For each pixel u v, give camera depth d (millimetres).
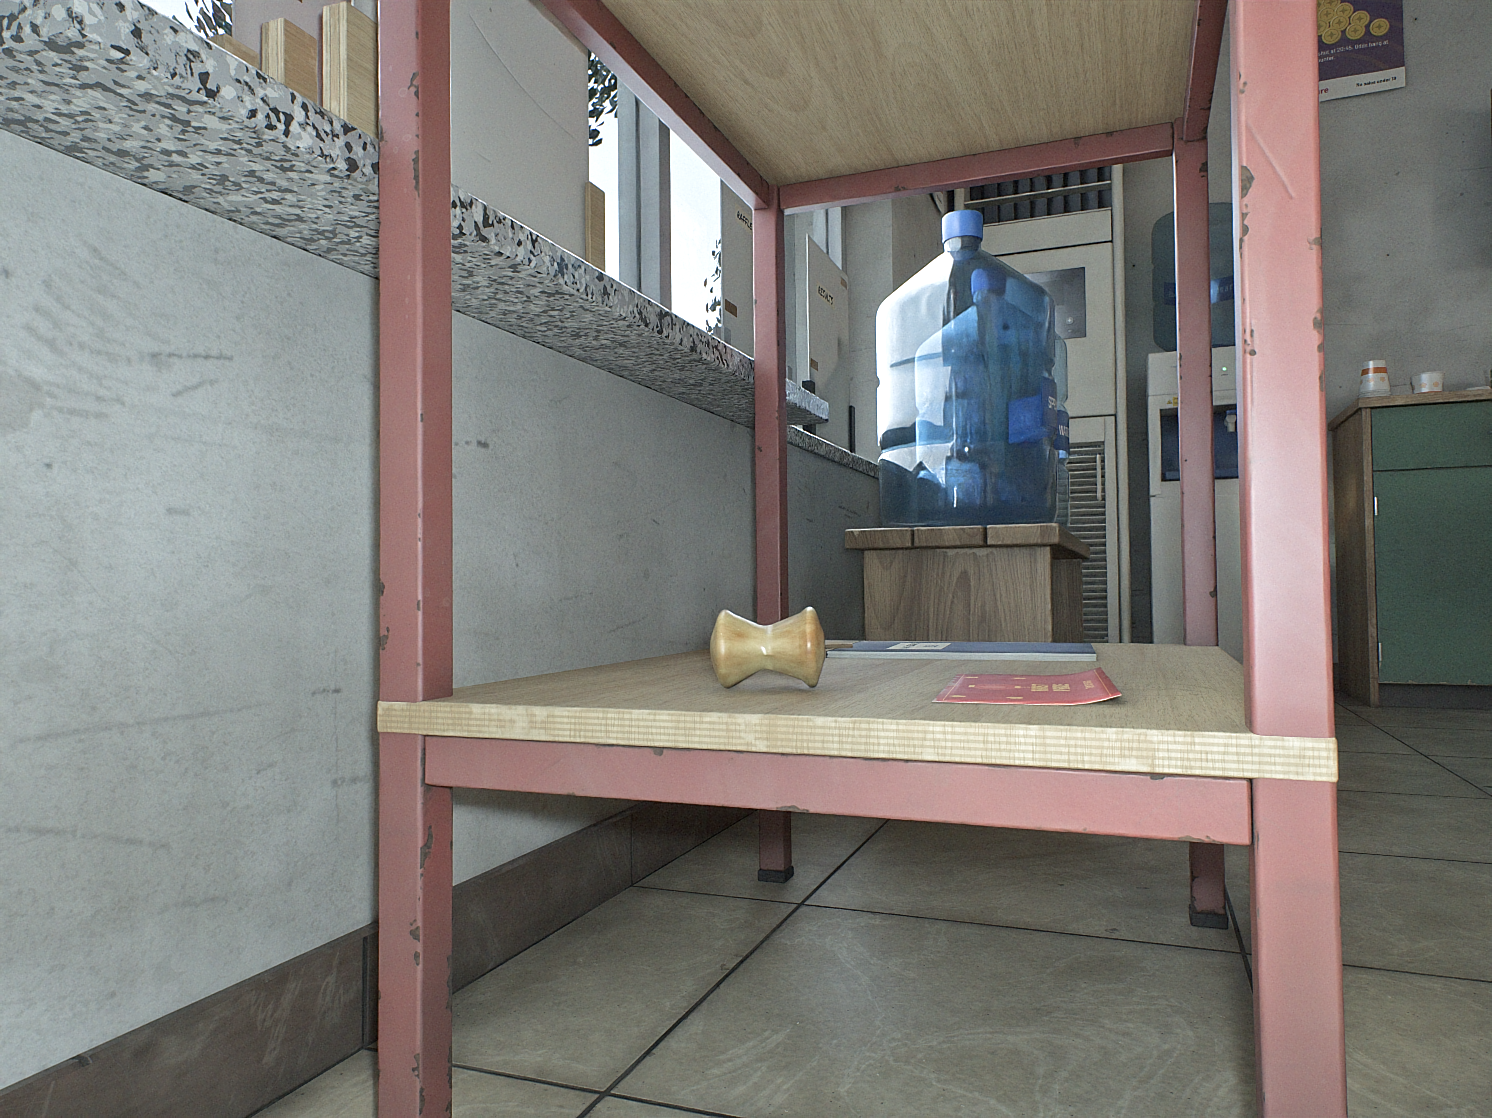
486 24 782
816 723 463
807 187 1103
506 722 522
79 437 537
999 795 435
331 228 644
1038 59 856
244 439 636
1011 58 854
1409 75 2926
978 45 832
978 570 1421
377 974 722
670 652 1207
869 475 2134
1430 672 2503
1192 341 955
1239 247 408
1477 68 2868
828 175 1091
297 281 679
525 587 923
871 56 847
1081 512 2926
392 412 554
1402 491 2533
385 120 560
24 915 507
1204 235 953
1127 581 2874
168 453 586
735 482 1415
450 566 568
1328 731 390
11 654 503
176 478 591
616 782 501
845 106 935
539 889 917
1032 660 785
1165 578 2798
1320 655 392
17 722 505
